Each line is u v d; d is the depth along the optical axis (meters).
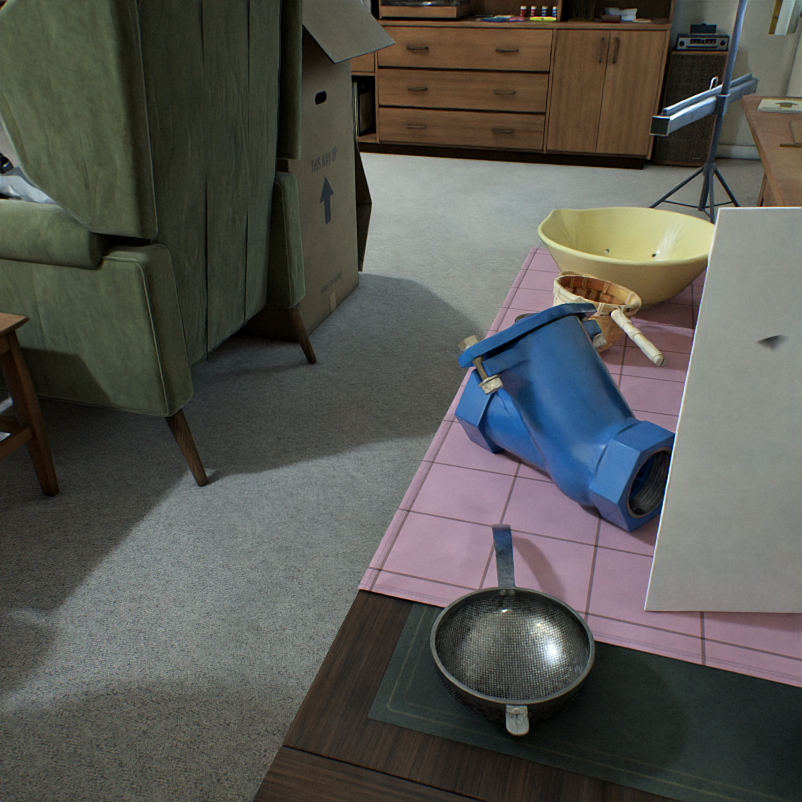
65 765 1.209
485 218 3.685
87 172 1.462
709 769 0.361
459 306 2.765
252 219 1.989
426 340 2.522
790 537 0.419
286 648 1.404
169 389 1.688
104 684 1.339
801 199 1.161
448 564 0.480
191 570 1.582
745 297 0.356
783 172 1.301
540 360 0.500
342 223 2.691
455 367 2.356
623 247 0.891
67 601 1.510
